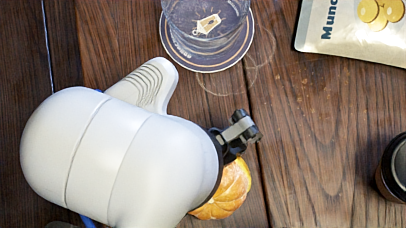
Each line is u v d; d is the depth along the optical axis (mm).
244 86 896
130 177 488
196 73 898
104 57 902
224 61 898
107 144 493
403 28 870
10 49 1649
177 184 493
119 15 910
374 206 871
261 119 888
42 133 498
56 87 1635
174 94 894
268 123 887
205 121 889
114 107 510
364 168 878
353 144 883
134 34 906
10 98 1631
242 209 872
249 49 902
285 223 869
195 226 869
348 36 873
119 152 491
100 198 496
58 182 500
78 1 913
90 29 907
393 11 872
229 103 892
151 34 906
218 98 893
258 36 904
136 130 499
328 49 880
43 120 501
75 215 1590
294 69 898
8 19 1660
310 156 881
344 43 875
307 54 900
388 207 871
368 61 899
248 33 903
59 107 504
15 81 1637
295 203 872
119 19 909
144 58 901
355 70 897
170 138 498
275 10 909
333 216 869
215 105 892
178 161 494
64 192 505
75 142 495
